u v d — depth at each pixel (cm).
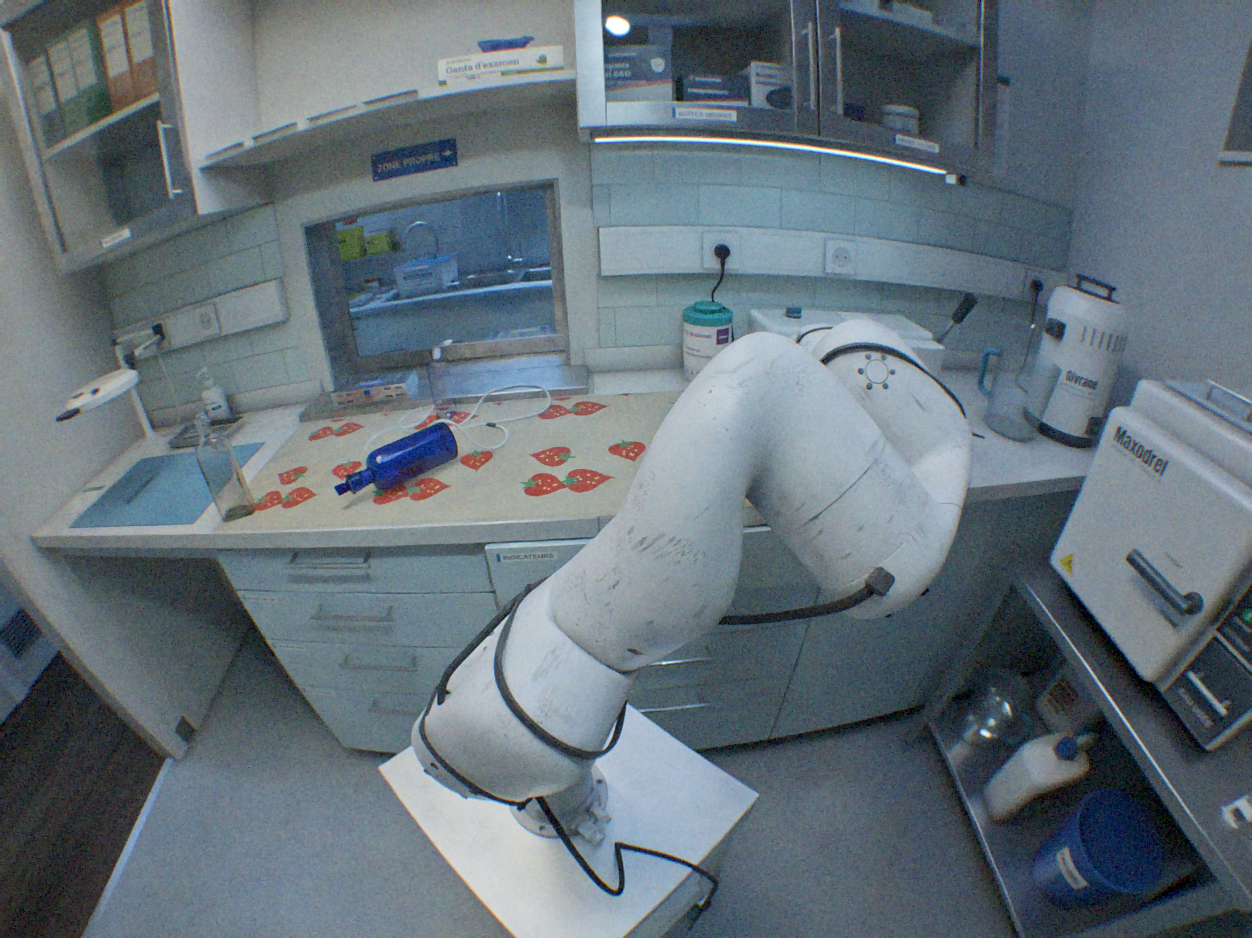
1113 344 74.5
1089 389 81.6
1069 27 71.6
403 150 95.0
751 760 127.7
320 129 72.8
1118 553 57.7
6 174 58.7
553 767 25.5
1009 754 98.0
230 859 91.5
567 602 30.0
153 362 113.2
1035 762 76.4
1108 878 58.9
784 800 115.6
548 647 28.8
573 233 109.7
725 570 25.4
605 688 28.8
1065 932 56.4
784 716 117.0
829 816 109.2
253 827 101.7
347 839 104.7
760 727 118.9
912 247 107.3
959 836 94.7
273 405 124.8
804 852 101.6
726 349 25.9
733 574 26.5
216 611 150.9
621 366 126.5
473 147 96.9
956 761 100.9
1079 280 81.9
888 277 111.9
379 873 97.6
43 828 80.0
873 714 122.7
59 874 71.0
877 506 23.7
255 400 123.4
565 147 98.6
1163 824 66.2
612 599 27.0
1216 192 56.0
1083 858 55.6
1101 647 63.0
